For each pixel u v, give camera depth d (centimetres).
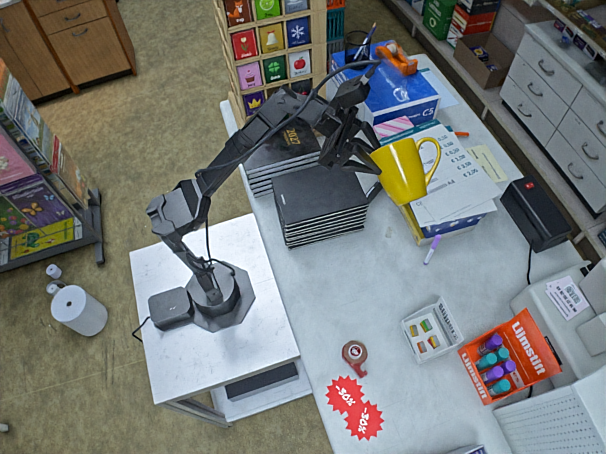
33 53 258.8
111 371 190.3
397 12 334.4
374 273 102.2
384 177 71.7
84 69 285.3
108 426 176.5
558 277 86.5
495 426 81.9
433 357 88.7
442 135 110.0
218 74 303.8
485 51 270.1
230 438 173.8
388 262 103.6
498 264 102.1
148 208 77.9
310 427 175.4
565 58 186.0
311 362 91.2
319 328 95.3
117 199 245.1
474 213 96.6
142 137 272.1
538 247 100.7
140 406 181.5
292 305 98.5
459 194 99.5
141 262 121.9
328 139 69.9
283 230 101.0
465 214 96.5
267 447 171.5
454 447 80.3
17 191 157.7
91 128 279.8
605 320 72.8
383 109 118.5
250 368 104.6
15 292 213.7
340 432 83.1
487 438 80.8
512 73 228.5
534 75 211.7
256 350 107.0
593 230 204.0
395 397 86.4
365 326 95.2
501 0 255.1
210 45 324.9
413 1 313.5
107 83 306.2
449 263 102.8
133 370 190.5
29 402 181.8
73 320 180.7
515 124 245.8
